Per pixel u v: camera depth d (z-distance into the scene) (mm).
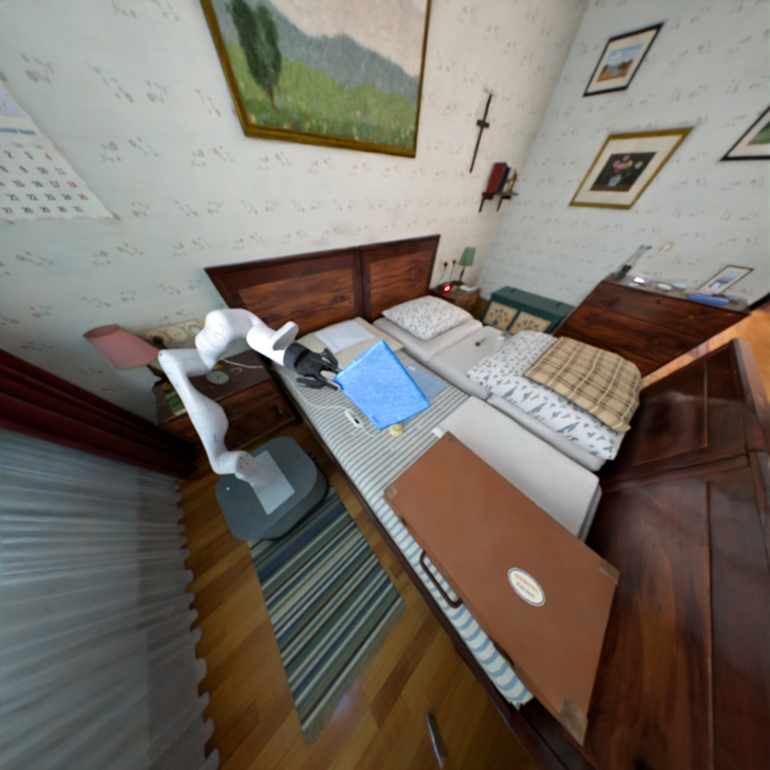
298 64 723
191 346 1058
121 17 514
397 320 1569
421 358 1418
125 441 907
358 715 705
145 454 989
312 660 780
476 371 1137
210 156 730
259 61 670
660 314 1465
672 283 1581
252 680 749
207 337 455
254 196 865
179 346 1024
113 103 571
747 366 733
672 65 1204
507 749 669
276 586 920
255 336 420
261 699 722
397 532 673
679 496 567
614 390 901
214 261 911
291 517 947
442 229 1701
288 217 985
